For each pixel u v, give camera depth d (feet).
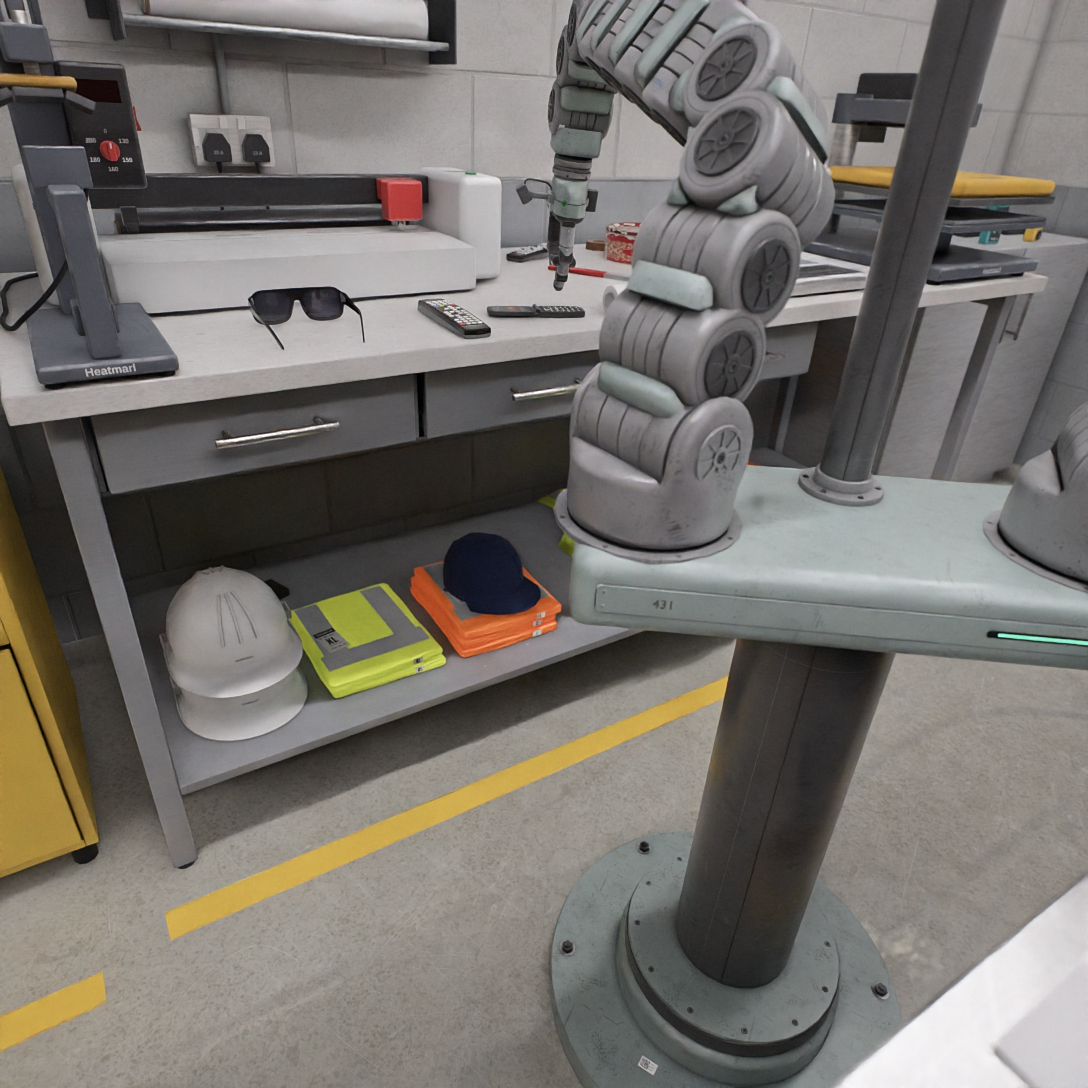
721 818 3.217
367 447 3.920
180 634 4.442
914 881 4.694
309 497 6.369
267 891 4.421
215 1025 3.782
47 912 4.249
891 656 2.702
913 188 2.215
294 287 4.161
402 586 6.067
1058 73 8.510
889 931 4.397
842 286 5.241
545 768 5.339
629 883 4.406
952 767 5.541
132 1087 3.533
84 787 4.424
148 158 4.754
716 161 2.041
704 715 5.889
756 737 2.914
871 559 2.336
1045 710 6.134
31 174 2.775
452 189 4.691
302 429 3.549
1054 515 2.259
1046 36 8.524
